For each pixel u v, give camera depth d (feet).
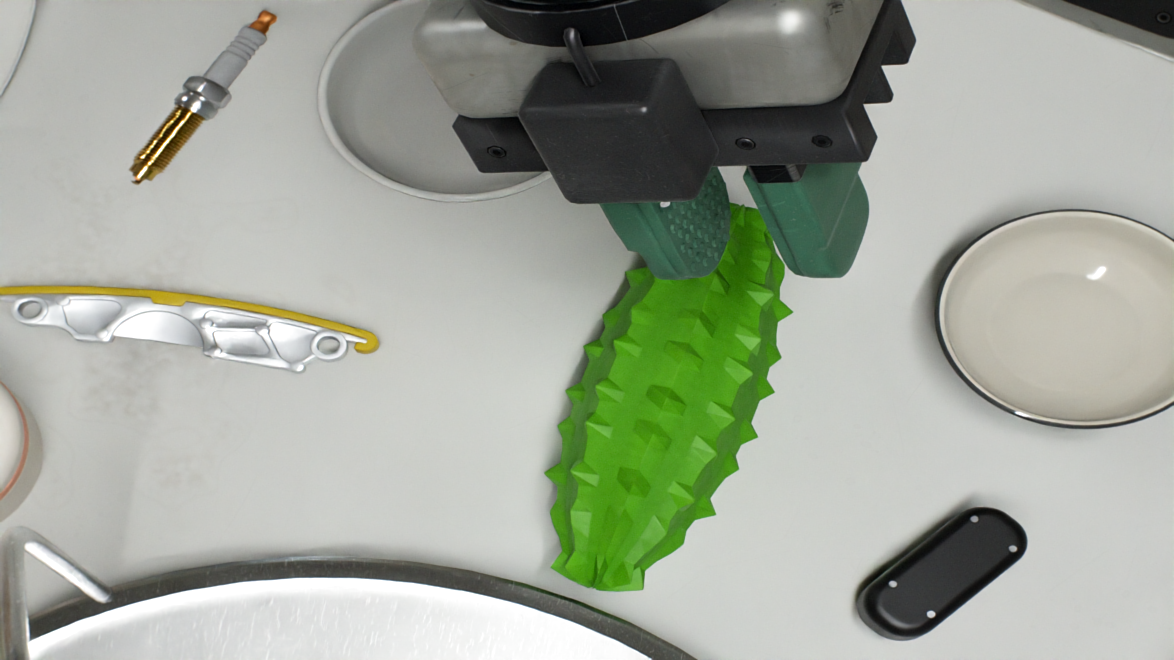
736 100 1.865
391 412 2.591
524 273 2.639
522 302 2.630
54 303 2.583
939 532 2.509
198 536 2.548
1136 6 4.442
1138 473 2.601
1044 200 2.682
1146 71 2.729
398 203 2.656
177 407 2.585
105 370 2.594
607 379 2.455
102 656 2.497
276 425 2.583
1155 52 4.423
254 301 2.620
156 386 2.591
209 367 2.598
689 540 2.564
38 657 2.494
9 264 2.622
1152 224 2.679
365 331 2.580
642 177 1.865
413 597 2.524
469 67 1.909
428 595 2.524
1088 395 2.591
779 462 2.591
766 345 2.513
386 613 2.519
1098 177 2.692
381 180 2.559
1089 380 2.600
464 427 2.590
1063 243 2.623
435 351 2.612
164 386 2.591
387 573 2.503
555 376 2.608
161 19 2.706
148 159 2.623
